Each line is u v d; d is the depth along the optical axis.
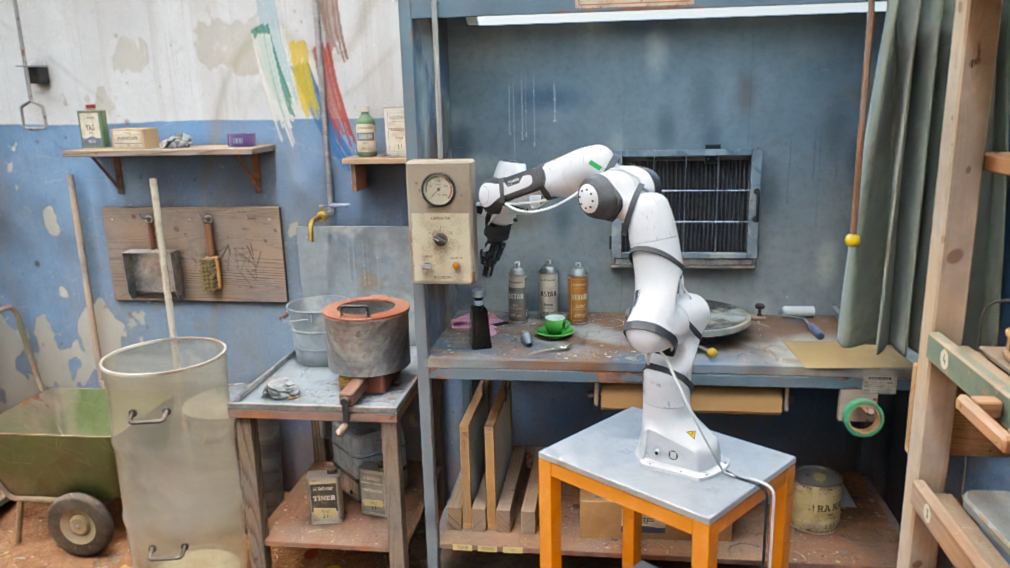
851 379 2.239
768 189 2.657
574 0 2.095
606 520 2.549
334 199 3.040
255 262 3.121
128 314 3.273
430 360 2.392
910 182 2.044
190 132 3.052
